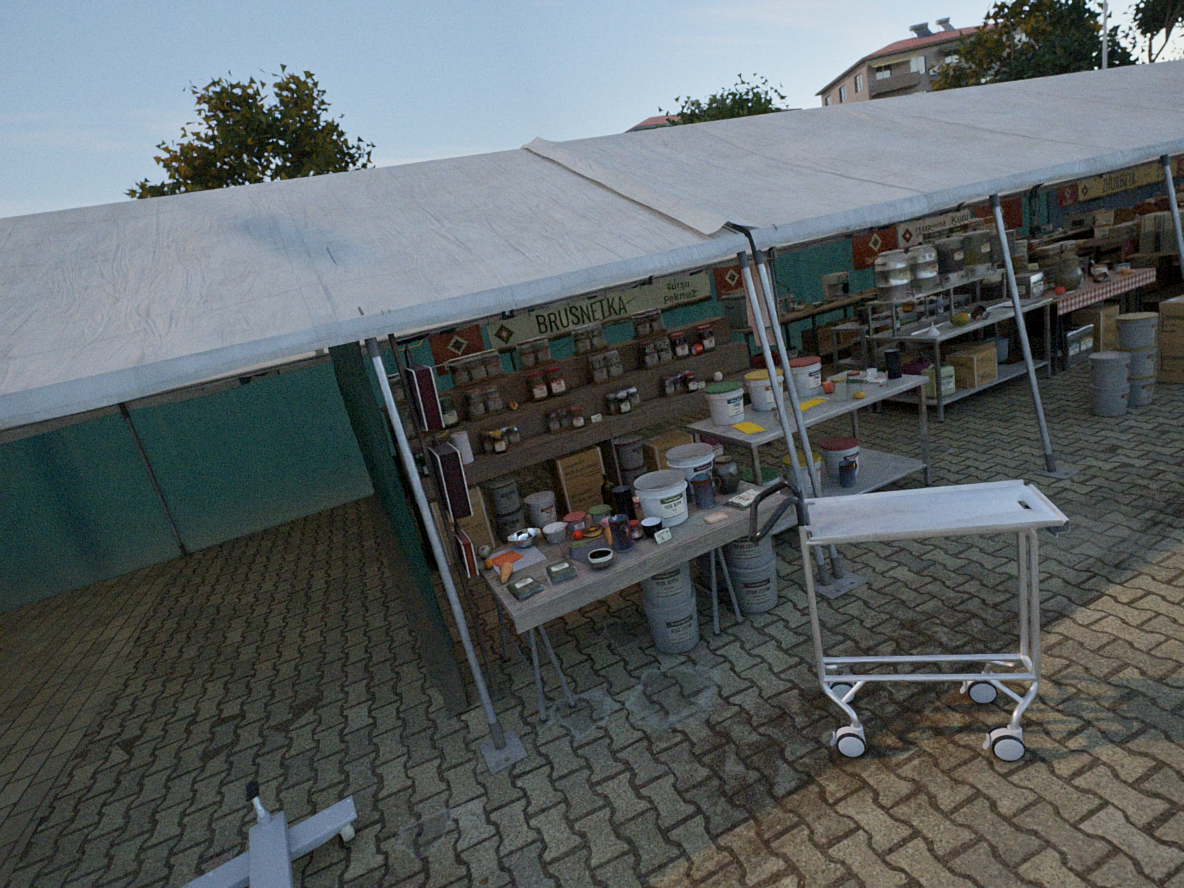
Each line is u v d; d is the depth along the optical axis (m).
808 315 8.429
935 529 2.060
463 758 2.833
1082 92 6.592
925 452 4.406
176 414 6.359
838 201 3.805
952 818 2.088
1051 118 5.506
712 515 3.254
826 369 8.535
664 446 5.585
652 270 3.108
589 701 3.029
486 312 2.800
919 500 2.316
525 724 2.968
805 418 3.929
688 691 2.948
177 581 5.841
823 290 9.084
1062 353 6.313
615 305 8.096
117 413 6.141
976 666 2.718
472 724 3.042
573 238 3.398
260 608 4.868
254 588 5.286
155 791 3.056
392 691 3.446
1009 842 1.972
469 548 2.941
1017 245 7.261
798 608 3.404
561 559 3.141
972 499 2.238
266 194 4.101
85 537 6.201
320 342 2.532
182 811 2.885
